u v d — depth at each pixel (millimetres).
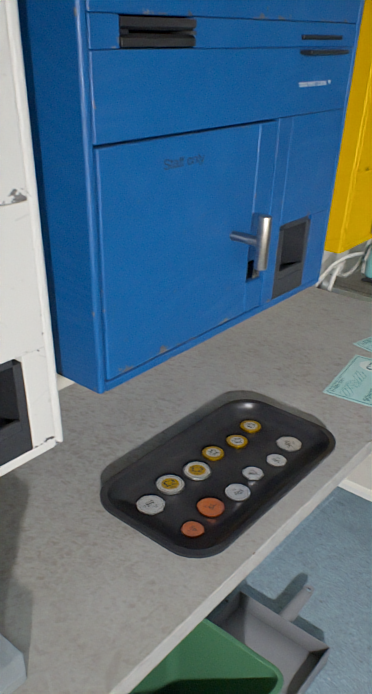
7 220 379
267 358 857
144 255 489
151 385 786
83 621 474
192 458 651
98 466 640
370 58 650
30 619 474
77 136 403
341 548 1622
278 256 655
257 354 867
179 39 427
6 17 330
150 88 426
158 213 483
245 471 630
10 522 565
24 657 446
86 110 393
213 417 698
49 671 436
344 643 1371
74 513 577
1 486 608
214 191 527
